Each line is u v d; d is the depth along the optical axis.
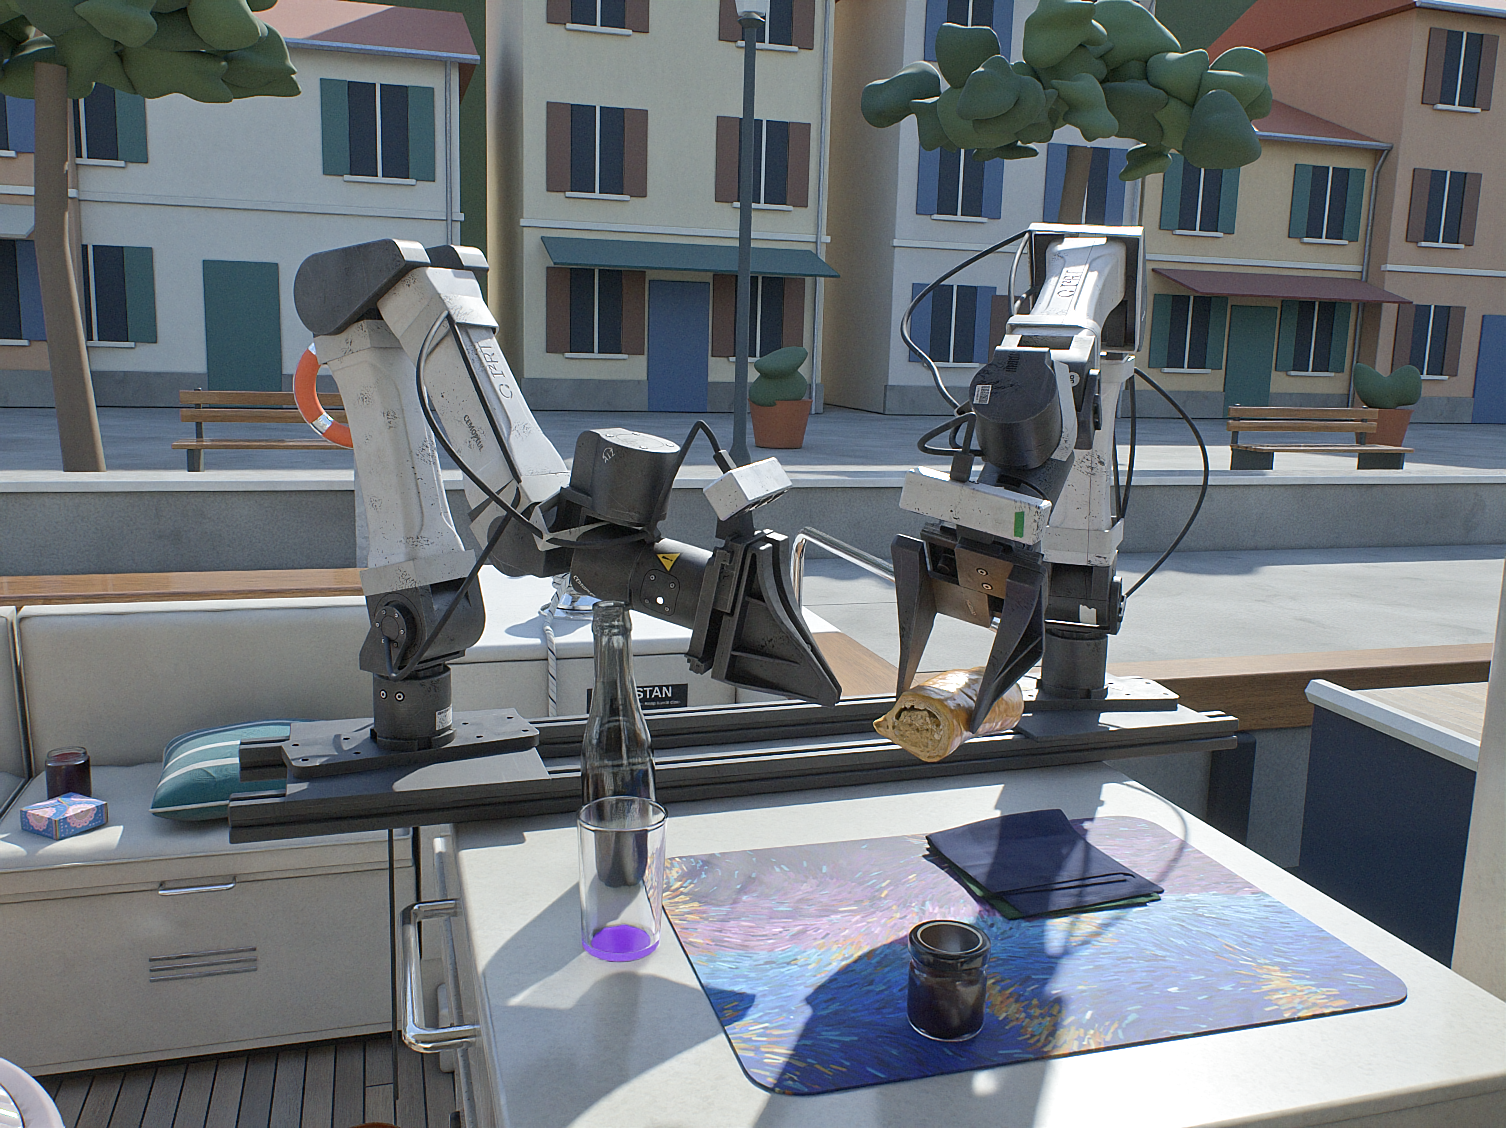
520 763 1.025
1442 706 3.383
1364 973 0.792
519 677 2.390
